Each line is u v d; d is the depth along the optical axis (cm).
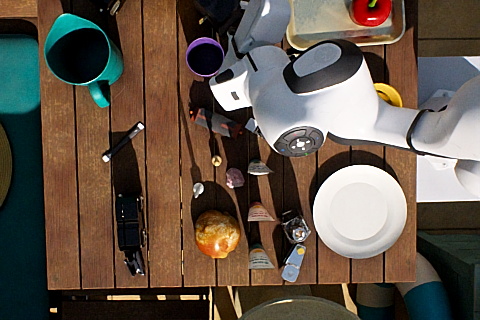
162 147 118.6
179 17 116.9
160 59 117.4
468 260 152.6
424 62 127.5
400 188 118.5
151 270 120.4
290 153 78.0
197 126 118.5
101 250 119.8
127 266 117.5
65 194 118.8
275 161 119.5
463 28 191.9
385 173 118.3
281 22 85.8
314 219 118.5
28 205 156.6
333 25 117.7
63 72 104.5
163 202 119.4
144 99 119.3
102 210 119.2
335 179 118.4
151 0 116.5
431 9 191.2
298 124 74.2
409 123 78.9
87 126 117.9
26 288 158.1
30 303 158.5
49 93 117.2
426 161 129.1
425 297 155.5
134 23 116.7
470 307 149.5
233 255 120.7
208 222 114.8
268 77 80.6
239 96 86.9
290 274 116.1
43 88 117.1
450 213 196.2
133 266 120.2
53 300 163.8
